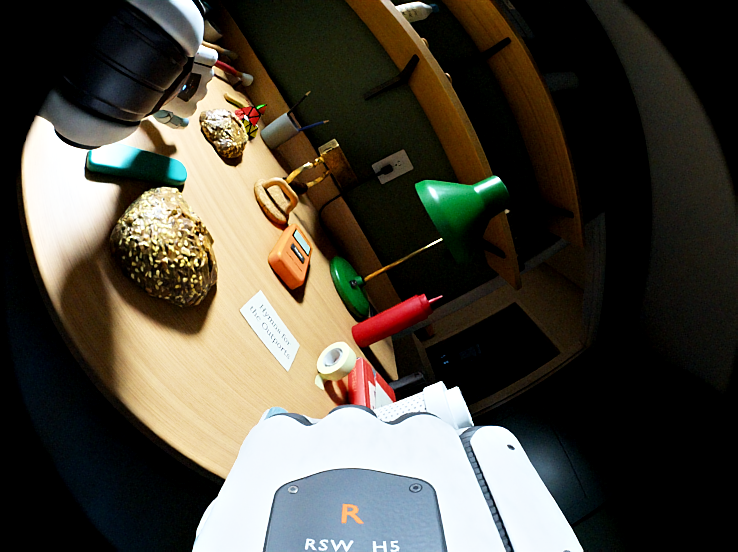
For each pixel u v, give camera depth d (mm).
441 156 655
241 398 167
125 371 79
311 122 592
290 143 589
